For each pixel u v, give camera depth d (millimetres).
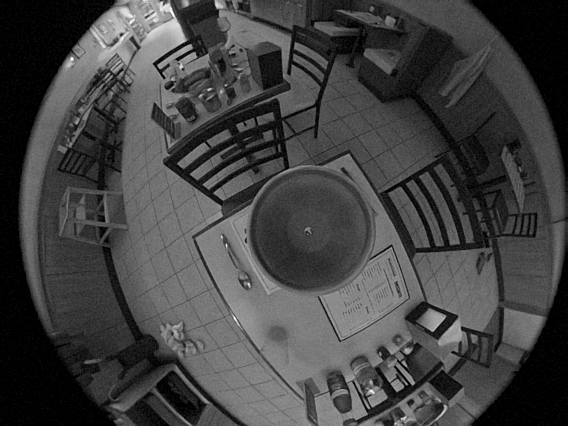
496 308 944
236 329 1047
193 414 577
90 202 984
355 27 1169
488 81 436
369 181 466
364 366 317
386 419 276
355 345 378
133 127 1423
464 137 1095
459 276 1092
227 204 739
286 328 392
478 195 1129
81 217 671
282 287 294
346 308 399
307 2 963
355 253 343
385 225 442
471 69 523
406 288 405
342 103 1407
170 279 1105
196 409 625
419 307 377
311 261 396
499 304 935
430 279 1104
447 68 771
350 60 1467
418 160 1305
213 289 1104
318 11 1036
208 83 490
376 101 1432
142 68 1830
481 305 994
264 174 1261
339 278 324
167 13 2584
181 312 1055
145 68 1805
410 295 402
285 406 875
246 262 425
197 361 962
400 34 895
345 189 358
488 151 856
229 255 415
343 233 397
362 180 466
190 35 1236
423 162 1303
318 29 1269
